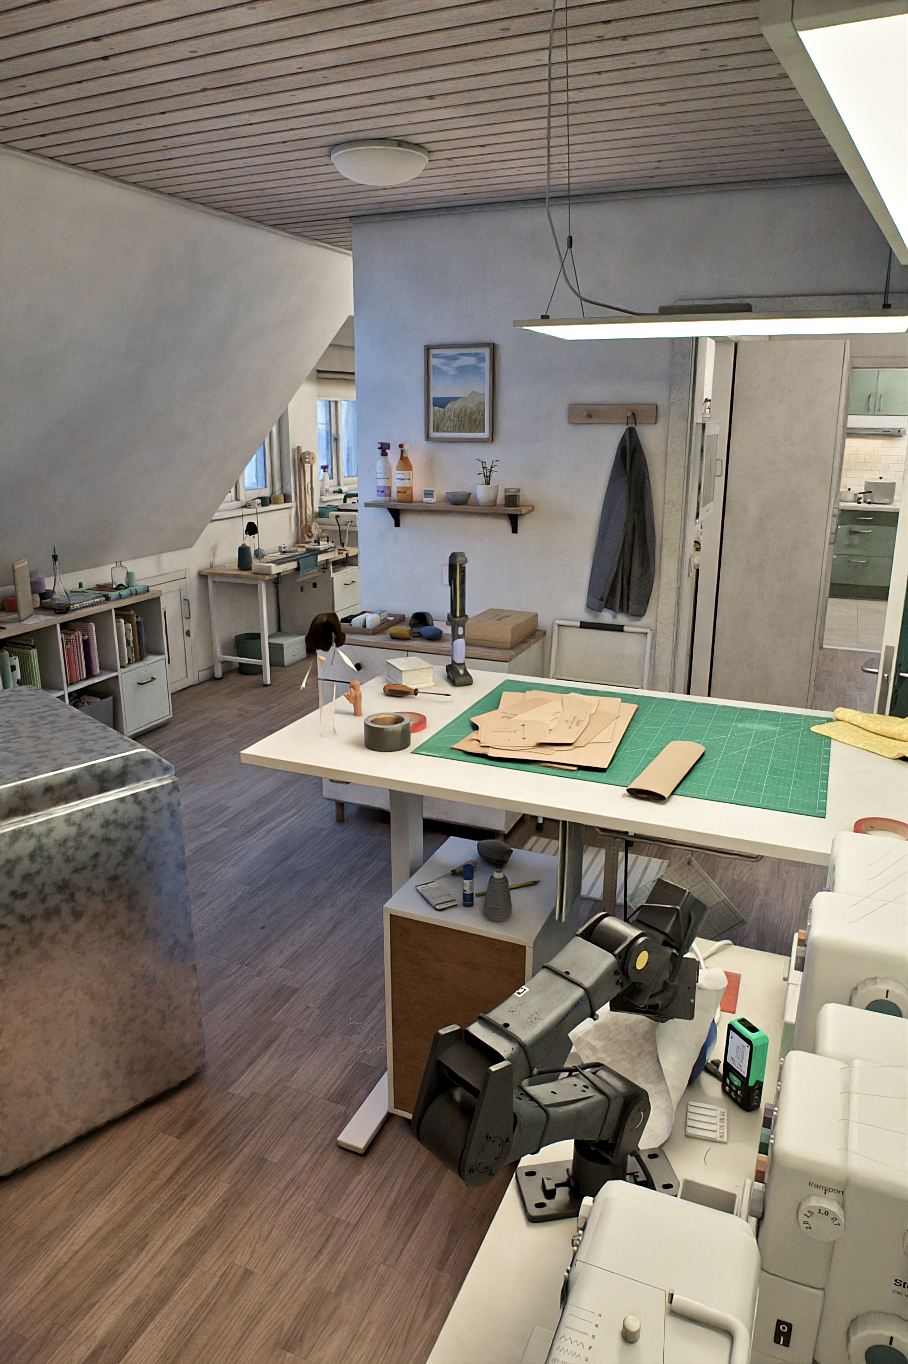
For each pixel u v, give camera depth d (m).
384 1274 1.848
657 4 1.712
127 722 4.855
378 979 2.844
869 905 1.109
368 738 1.948
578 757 1.866
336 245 4.262
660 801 1.692
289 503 6.696
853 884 1.164
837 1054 0.896
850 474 8.910
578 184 3.113
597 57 1.990
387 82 2.139
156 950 2.214
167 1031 2.283
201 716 5.320
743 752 1.927
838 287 3.030
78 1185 2.059
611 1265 0.643
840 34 0.329
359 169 2.674
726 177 2.997
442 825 3.916
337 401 7.386
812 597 4.916
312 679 6.061
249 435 5.193
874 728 2.018
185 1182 2.073
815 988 1.060
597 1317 0.604
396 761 1.888
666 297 3.257
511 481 3.668
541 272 3.411
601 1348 0.583
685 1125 1.163
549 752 1.891
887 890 1.148
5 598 4.440
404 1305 1.780
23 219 2.884
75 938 2.053
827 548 4.825
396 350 3.722
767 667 5.107
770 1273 0.807
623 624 3.631
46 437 3.839
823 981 1.054
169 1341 1.701
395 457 3.846
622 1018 1.222
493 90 2.195
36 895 1.968
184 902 2.245
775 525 4.899
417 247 3.577
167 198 3.240
